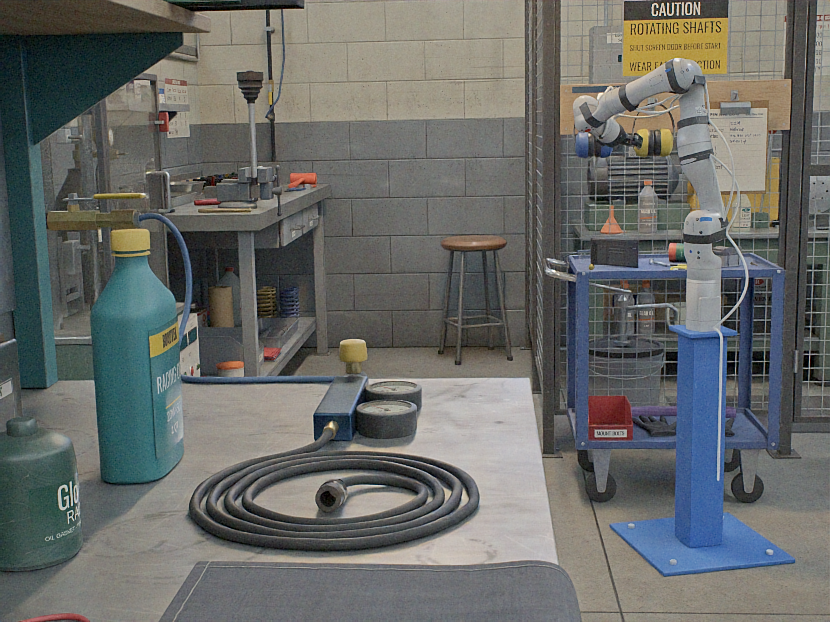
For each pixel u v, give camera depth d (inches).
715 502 126.14
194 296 232.00
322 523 35.59
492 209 237.22
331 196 238.97
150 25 49.30
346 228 239.90
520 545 34.12
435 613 29.43
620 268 142.82
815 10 151.05
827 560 123.52
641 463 158.99
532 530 35.34
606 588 117.25
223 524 36.15
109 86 53.68
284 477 40.78
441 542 34.49
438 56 232.69
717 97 153.26
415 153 236.31
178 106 198.89
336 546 33.82
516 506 37.54
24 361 55.62
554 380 162.02
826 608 111.65
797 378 159.43
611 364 164.65
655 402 161.70
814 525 133.99
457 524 35.99
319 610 29.76
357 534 34.56
